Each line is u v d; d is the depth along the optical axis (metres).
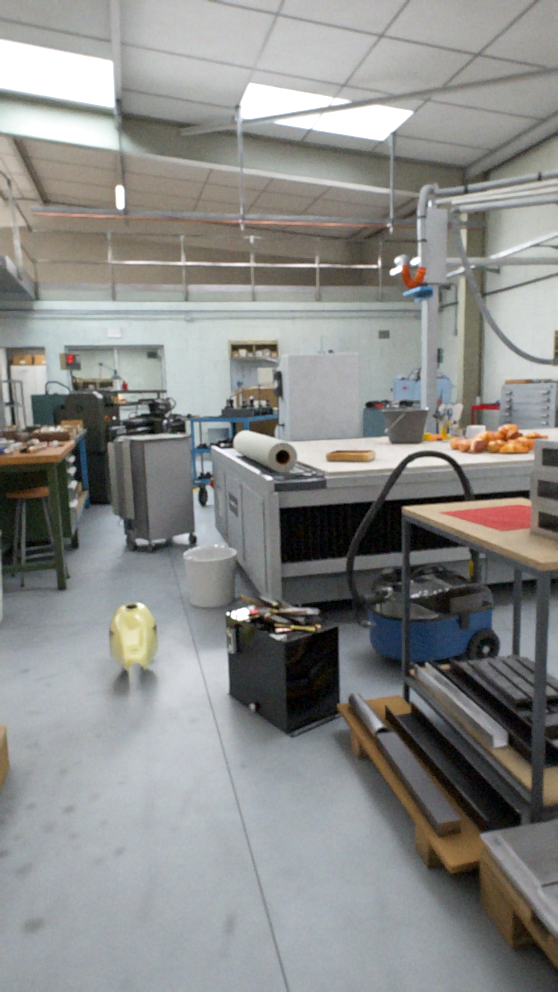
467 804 1.645
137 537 4.980
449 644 2.642
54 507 3.924
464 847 1.544
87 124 9.198
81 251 14.741
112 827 1.794
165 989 1.311
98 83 8.371
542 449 1.709
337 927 1.442
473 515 2.038
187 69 7.806
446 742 1.931
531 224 9.646
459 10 6.296
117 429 7.244
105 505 7.122
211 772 2.033
